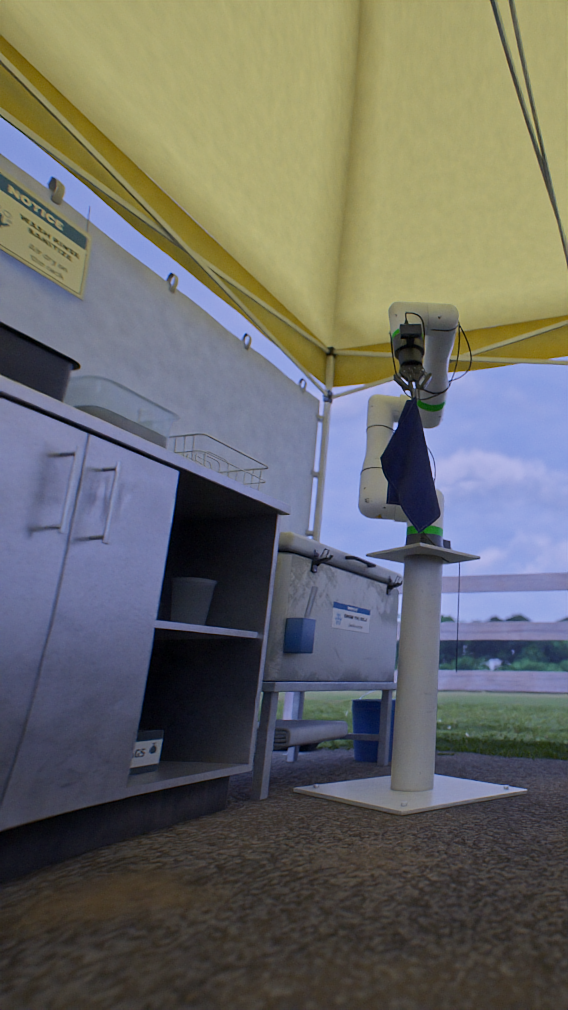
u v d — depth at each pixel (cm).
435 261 307.3
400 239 300.3
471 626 478.8
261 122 245.0
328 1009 72.9
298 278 315.6
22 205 202.2
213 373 275.3
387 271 316.8
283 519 315.6
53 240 208.9
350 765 270.8
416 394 200.3
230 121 240.5
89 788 132.3
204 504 189.9
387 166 273.0
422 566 218.7
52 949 95.0
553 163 260.1
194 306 267.2
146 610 146.8
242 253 292.6
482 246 296.5
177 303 258.5
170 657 197.2
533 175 265.1
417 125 257.0
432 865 125.5
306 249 302.5
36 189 209.7
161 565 151.5
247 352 298.3
